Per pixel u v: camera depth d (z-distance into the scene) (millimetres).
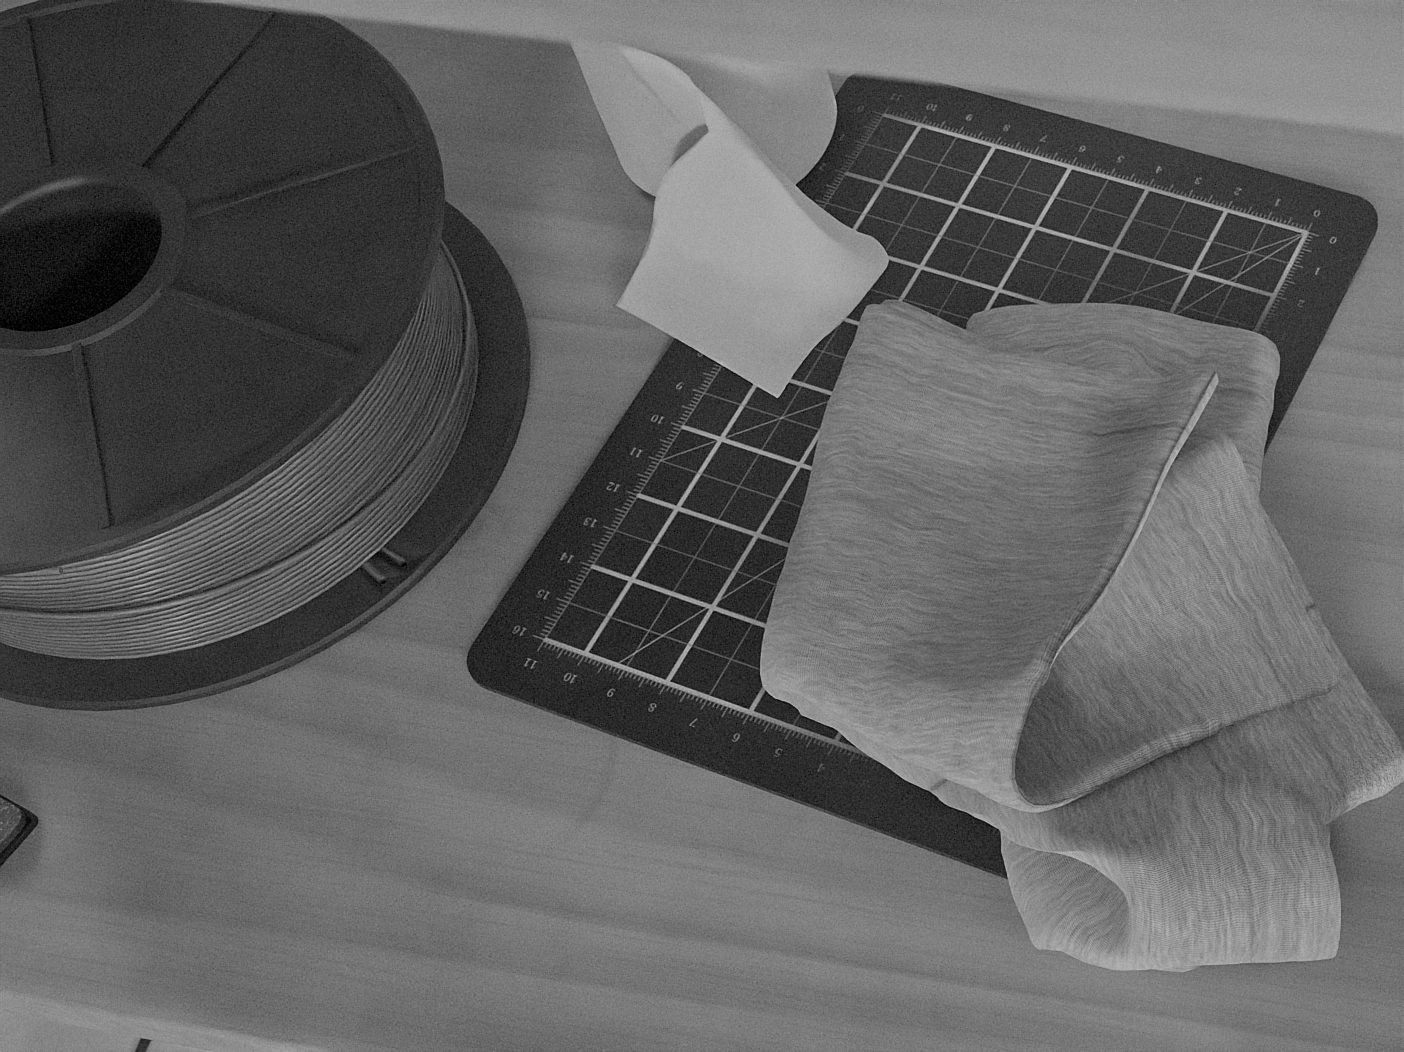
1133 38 162
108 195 543
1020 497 527
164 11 564
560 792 524
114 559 508
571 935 506
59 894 520
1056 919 477
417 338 541
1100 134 609
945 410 544
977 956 497
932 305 584
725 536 553
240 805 528
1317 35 158
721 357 579
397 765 531
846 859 511
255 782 531
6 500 493
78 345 512
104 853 524
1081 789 476
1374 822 507
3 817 526
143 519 487
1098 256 588
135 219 550
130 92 551
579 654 539
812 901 506
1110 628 504
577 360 586
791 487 559
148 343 512
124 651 541
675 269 588
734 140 553
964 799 495
